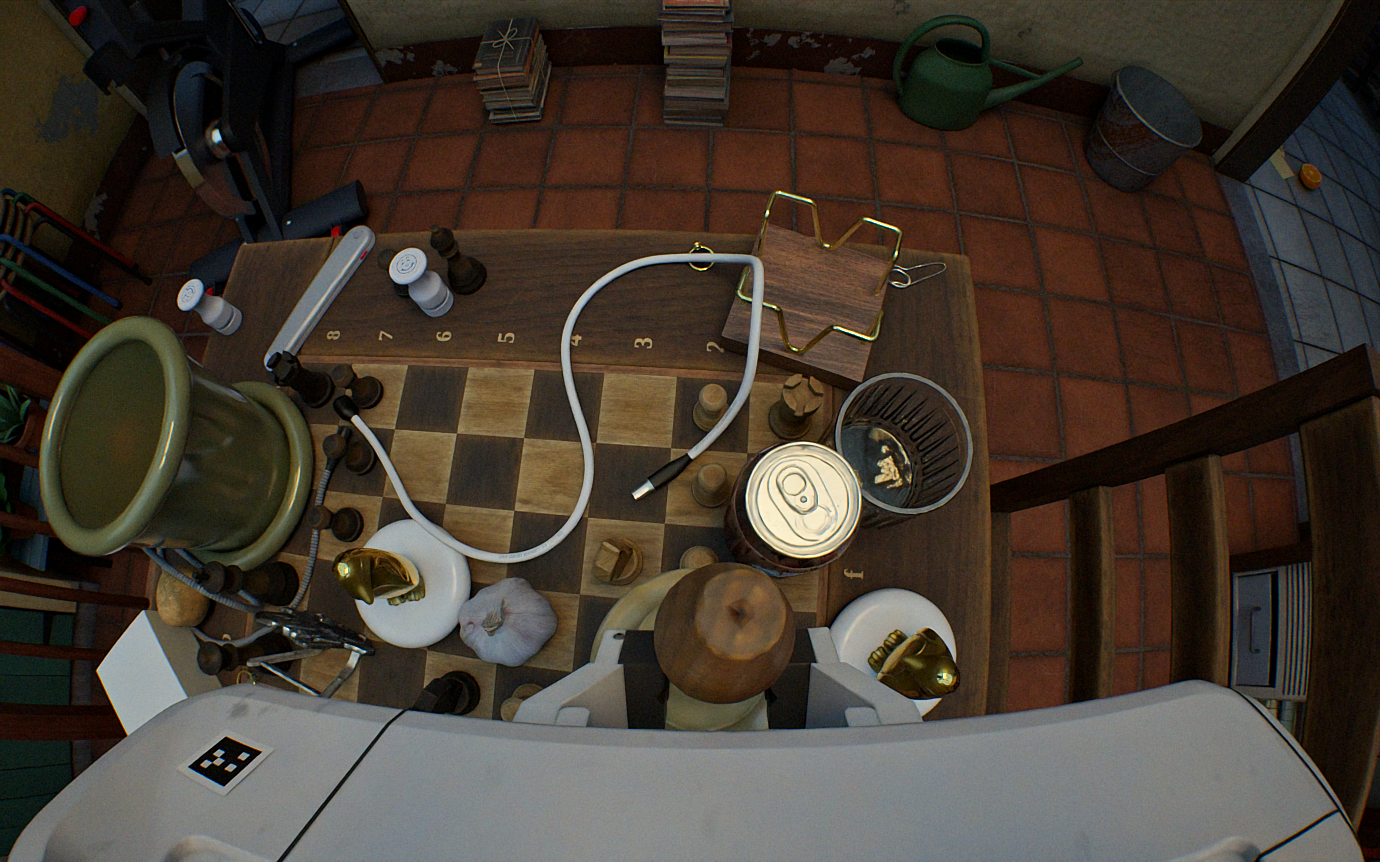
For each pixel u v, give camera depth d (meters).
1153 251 1.222
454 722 0.090
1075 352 1.168
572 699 0.108
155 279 1.424
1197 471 0.358
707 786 0.075
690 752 0.082
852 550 0.382
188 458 0.298
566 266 0.451
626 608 0.227
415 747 0.082
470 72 1.500
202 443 0.310
